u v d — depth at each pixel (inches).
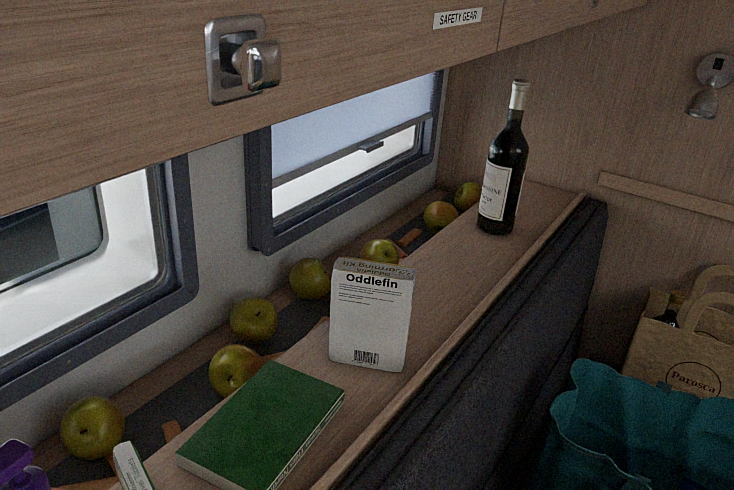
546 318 39.69
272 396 27.74
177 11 9.76
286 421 26.42
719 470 37.18
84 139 9.08
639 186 50.70
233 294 39.90
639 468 40.56
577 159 53.23
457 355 31.88
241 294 40.65
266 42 10.71
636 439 39.73
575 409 40.63
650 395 38.08
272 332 37.09
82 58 8.62
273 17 11.71
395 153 54.14
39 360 28.14
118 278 34.01
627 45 47.35
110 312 31.12
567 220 49.54
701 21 43.82
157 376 34.88
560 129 53.07
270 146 36.10
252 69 10.60
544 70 51.87
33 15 7.83
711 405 36.41
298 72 12.90
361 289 28.88
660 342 48.59
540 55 51.57
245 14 11.05
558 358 49.90
